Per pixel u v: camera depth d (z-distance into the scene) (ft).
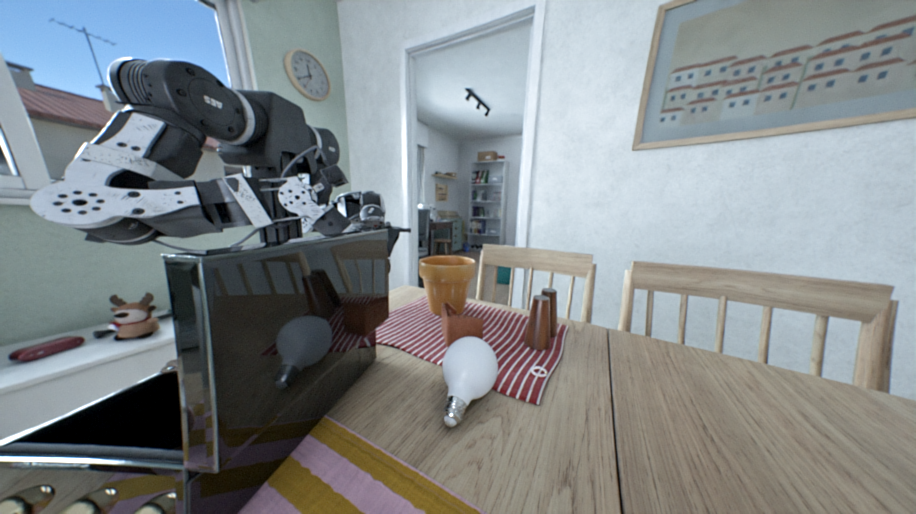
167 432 1.014
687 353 1.680
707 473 0.949
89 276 4.028
